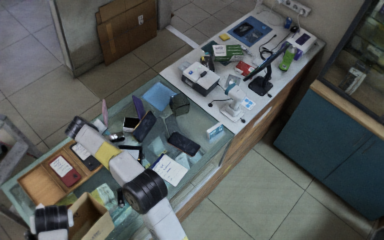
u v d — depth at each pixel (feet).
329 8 6.305
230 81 5.751
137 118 4.930
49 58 9.670
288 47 5.321
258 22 6.915
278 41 6.623
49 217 2.227
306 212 7.665
